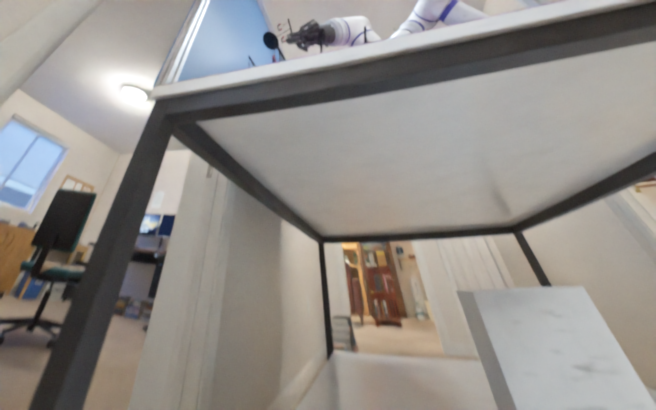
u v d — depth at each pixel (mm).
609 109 423
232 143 575
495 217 1099
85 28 2588
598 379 465
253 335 922
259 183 759
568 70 352
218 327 721
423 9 1075
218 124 514
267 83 396
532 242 1285
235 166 634
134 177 343
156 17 2431
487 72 308
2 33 394
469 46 312
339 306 2416
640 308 964
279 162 643
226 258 868
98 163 4610
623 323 956
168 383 613
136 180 338
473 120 464
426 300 4434
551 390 481
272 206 845
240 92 401
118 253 277
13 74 391
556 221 1307
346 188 784
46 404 181
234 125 513
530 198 862
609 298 1026
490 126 479
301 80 376
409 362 993
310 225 1278
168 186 4225
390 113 454
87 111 3906
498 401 571
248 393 787
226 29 917
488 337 585
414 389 722
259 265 1135
